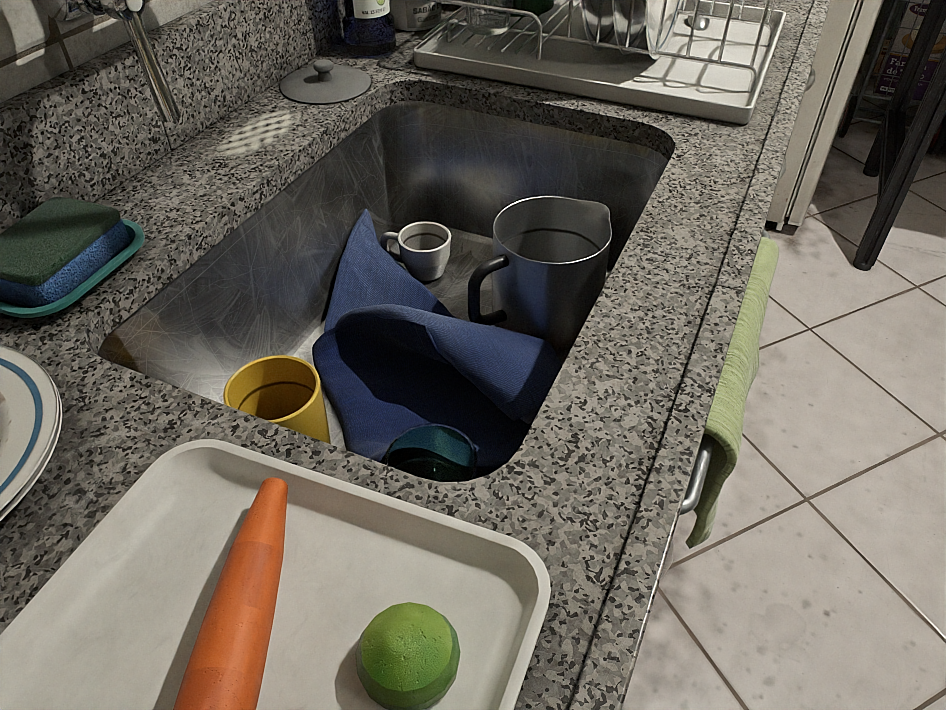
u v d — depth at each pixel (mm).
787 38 918
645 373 492
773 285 1973
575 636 360
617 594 370
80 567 371
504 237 799
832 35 1758
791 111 759
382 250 856
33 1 574
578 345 511
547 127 807
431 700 328
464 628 361
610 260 870
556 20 955
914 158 1785
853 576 1351
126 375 490
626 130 767
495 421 712
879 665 1233
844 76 1803
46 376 457
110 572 381
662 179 673
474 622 363
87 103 609
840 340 1815
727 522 1435
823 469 1528
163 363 621
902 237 2134
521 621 358
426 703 327
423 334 690
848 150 2507
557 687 342
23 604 372
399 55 879
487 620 364
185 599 372
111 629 361
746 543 1401
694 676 1219
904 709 1181
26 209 586
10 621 366
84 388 482
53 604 358
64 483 426
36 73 593
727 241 602
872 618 1293
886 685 1209
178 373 640
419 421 710
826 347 1797
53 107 582
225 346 689
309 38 853
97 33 633
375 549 393
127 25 515
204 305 650
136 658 350
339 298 816
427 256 838
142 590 376
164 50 666
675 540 1406
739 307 533
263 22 775
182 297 623
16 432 427
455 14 893
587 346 511
